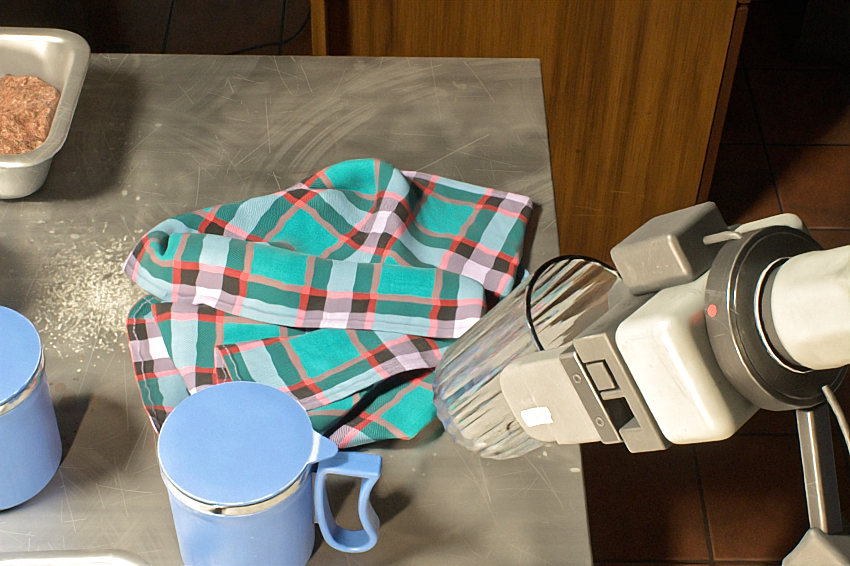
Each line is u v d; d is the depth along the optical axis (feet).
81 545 2.899
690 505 6.327
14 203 3.586
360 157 3.730
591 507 6.310
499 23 6.301
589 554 2.907
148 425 3.112
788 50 8.476
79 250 3.477
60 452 3.014
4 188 3.516
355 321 3.240
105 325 3.310
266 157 3.723
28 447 2.859
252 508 2.586
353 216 3.556
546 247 3.513
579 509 2.981
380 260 3.416
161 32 8.633
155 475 3.021
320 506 2.750
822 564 1.843
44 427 2.888
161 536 2.917
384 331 3.221
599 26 6.315
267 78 3.949
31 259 3.453
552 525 2.953
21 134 3.565
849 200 7.715
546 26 6.313
